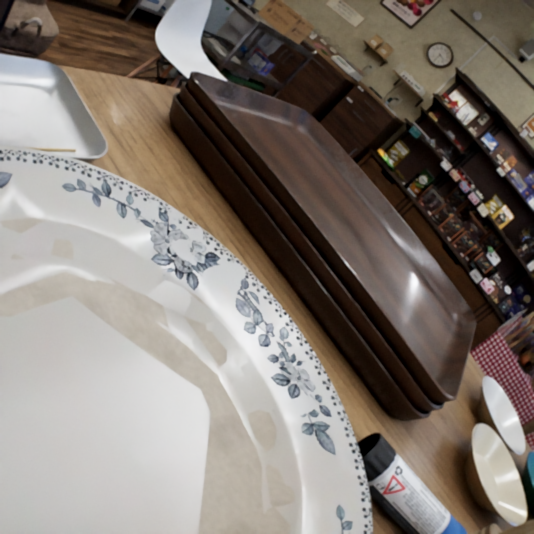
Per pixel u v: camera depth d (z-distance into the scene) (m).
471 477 0.270
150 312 0.182
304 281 0.278
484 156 3.701
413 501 0.187
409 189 3.926
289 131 0.448
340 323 0.268
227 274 0.212
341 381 0.258
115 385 0.146
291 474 0.162
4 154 0.151
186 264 0.200
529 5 3.154
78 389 0.134
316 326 0.280
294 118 0.473
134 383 0.153
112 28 2.995
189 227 0.212
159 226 0.200
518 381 1.599
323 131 0.480
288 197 0.274
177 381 0.168
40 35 1.528
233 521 0.137
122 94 0.308
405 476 0.191
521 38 3.276
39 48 1.603
